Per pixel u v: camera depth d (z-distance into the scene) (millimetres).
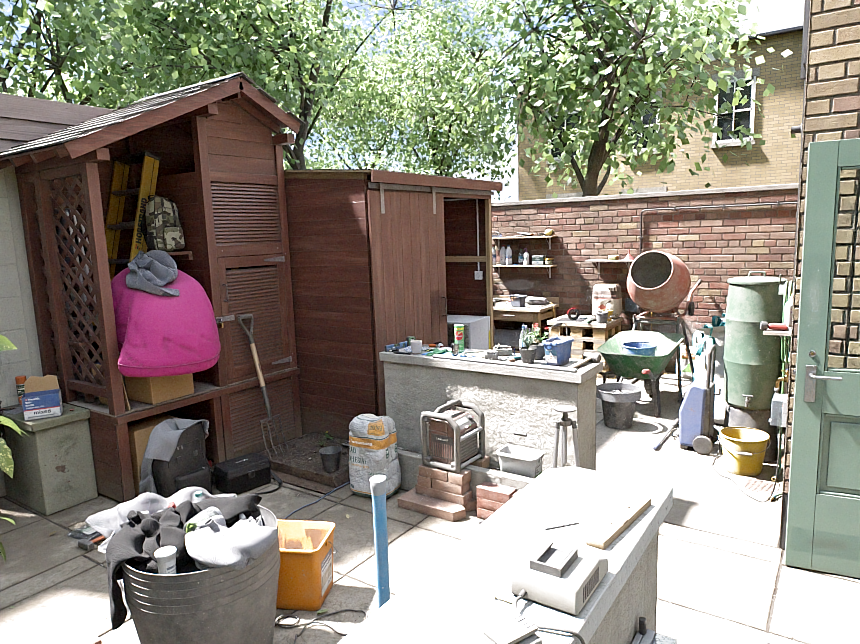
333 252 4735
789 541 2994
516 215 7842
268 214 4786
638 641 1592
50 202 4025
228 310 4509
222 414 4517
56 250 4073
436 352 4209
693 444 4526
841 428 2830
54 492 3891
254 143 4637
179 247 4383
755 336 4200
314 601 2779
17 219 4171
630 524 1540
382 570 1614
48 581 3118
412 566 3139
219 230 4419
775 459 4356
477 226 6158
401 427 4371
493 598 1256
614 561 1378
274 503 3938
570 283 7558
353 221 4575
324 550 2832
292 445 4810
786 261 6224
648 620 1753
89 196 3637
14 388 4211
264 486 4217
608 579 1309
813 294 2793
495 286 8160
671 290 5809
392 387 4362
